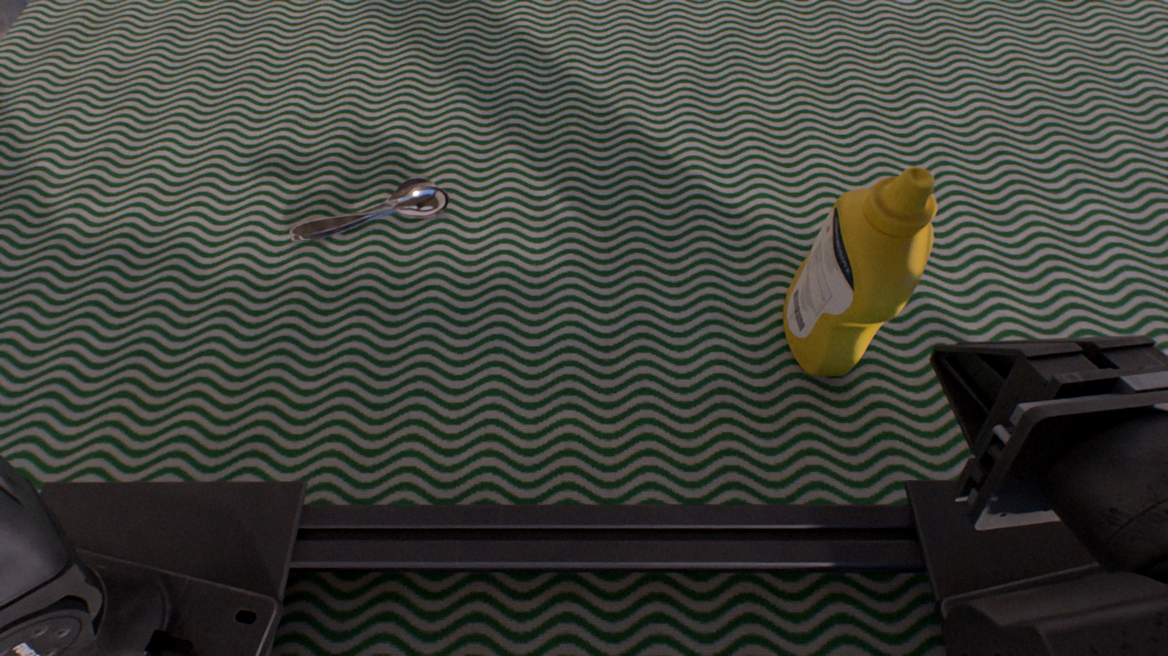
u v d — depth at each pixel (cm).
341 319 54.7
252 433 49.6
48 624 27.6
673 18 74.4
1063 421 23.2
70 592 27.9
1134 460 22.6
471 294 55.6
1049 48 69.8
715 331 53.0
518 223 59.5
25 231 60.7
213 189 62.7
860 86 67.6
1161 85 66.4
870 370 50.8
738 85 68.2
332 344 53.4
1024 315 53.0
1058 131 63.5
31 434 50.1
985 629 19.6
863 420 48.7
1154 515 21.4
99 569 34.7
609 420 49.3
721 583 43.1
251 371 52.4
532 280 56.2
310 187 62.5
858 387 50.1
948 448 47.4
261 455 48.7
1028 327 52.4
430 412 50.1
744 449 47.8
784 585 43.0
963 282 54.8
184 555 40.6
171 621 37.6
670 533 41.7
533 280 56.2
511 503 46.3
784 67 69.5
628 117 66.2
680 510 41.7
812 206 59.5
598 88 68.6
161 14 77.6
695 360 51.7
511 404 50.2
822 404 49.5
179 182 63.3
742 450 47.8
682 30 73.2
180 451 49.0
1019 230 57.4
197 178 63.5
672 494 46.3
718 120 65.6
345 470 47.9
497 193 61.4
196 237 59.7
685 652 41.1
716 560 40.1
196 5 78.3
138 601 35.7
